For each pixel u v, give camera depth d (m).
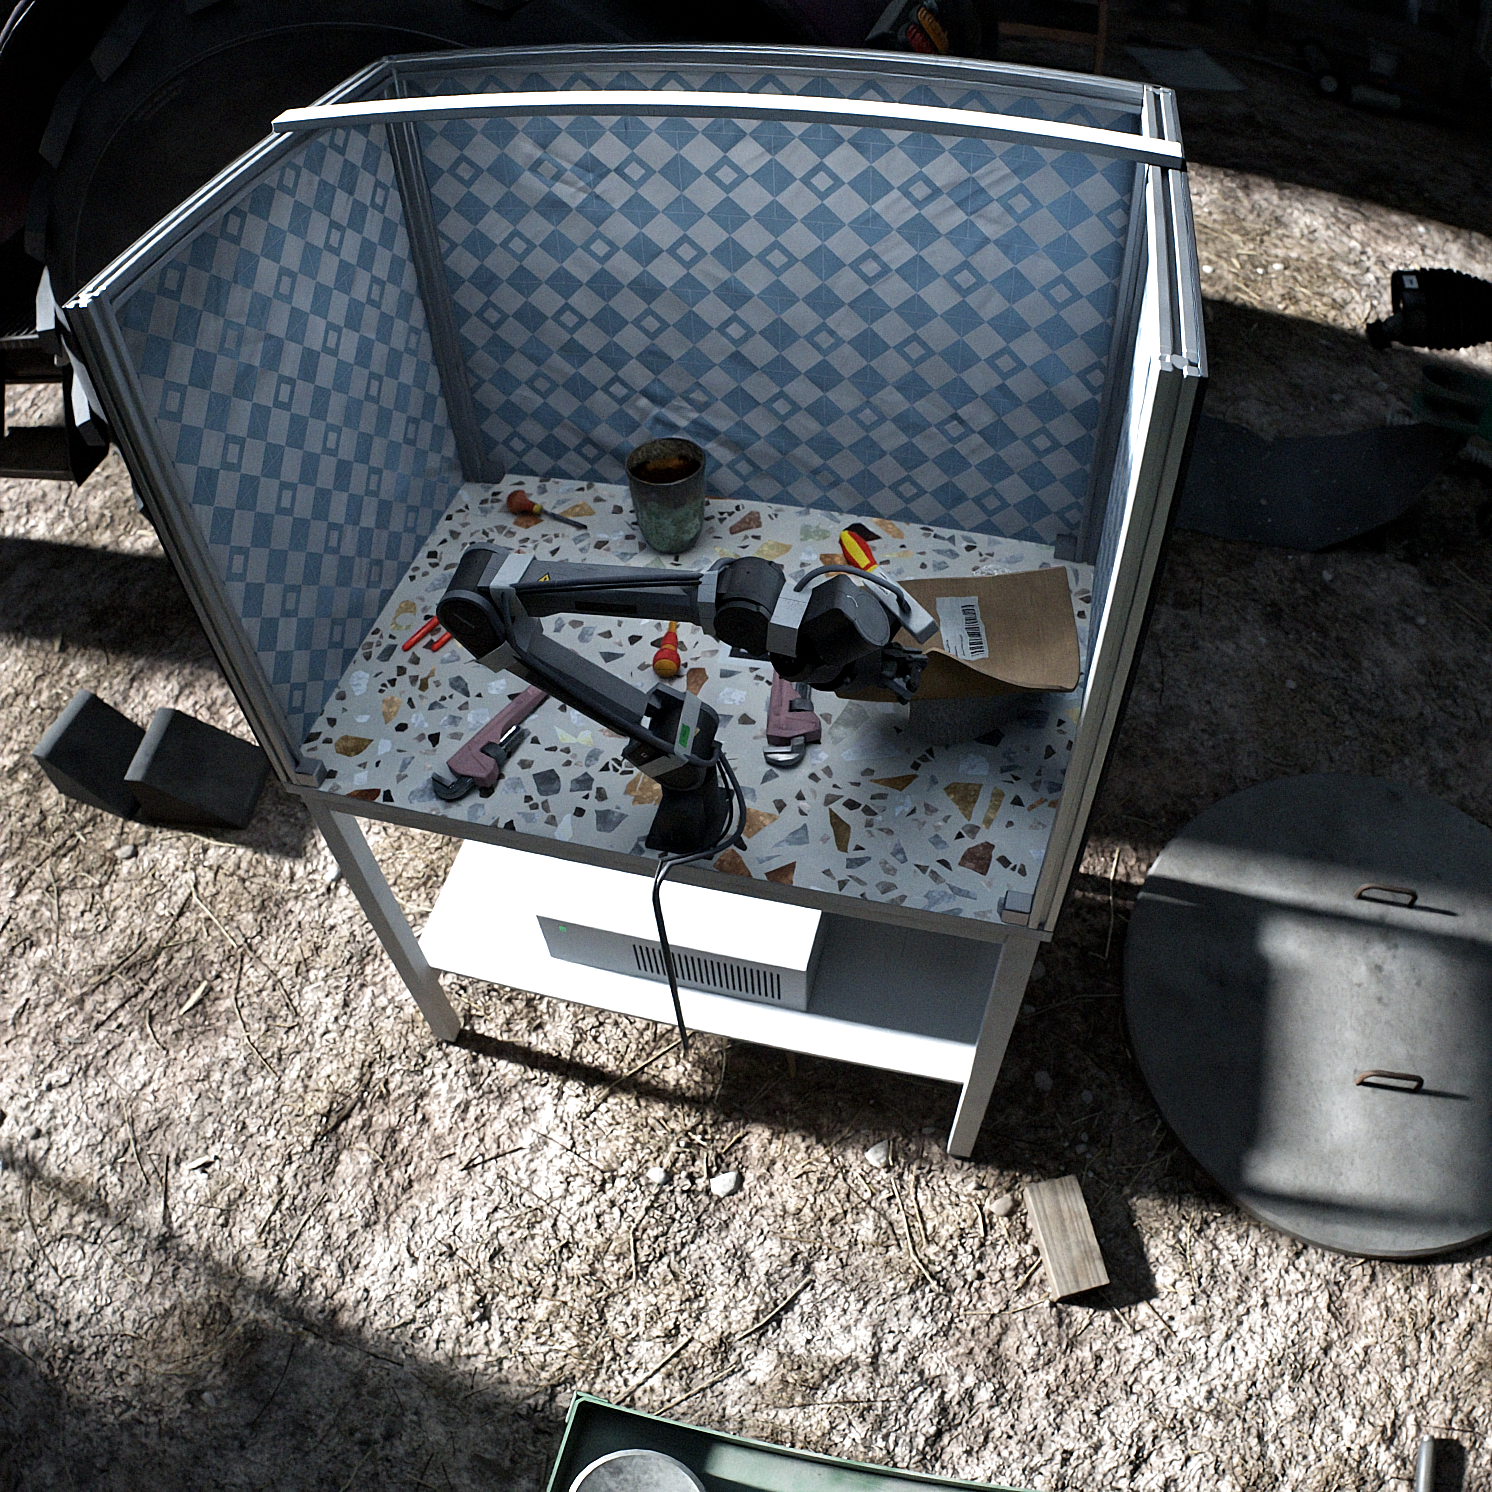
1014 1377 1.691
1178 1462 1.574
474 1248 1.858
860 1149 1.950
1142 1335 1.714
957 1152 1.904
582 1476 0.853
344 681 1.591
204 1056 2.081
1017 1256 1.817
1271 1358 1.663
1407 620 2.655
